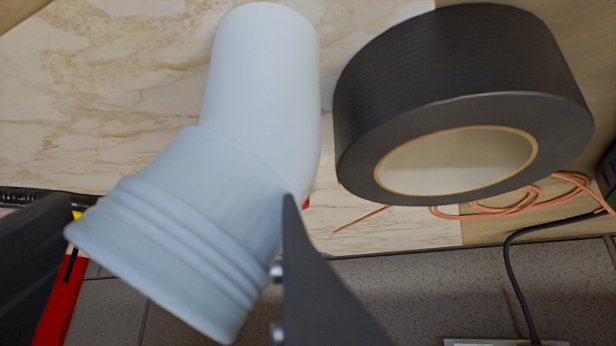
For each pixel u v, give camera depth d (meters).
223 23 0.134
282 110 0.109
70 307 0.862
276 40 0.122
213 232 0.082
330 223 0.409
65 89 0.180
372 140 0.138
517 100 0.113
